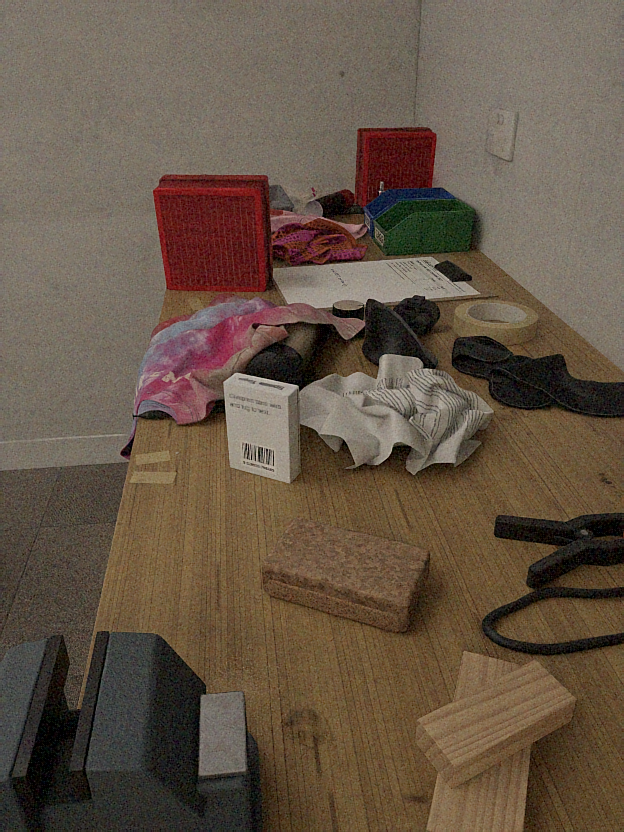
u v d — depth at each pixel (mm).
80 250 1761
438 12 1459
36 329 1848
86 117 1616
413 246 1270
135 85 1595
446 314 1008
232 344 859
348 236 1288
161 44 1561
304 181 1739
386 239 1256
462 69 1335
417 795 376
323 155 1714
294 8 1556
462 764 352
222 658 459
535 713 376
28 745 288
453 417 670
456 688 414
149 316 1865
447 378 711
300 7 1556
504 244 1183
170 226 1054
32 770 284
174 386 784
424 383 685
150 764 287
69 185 1683
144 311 1857
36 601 1562
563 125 949
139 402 780
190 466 662
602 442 693
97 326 1862
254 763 380
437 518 588
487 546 556
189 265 1087
